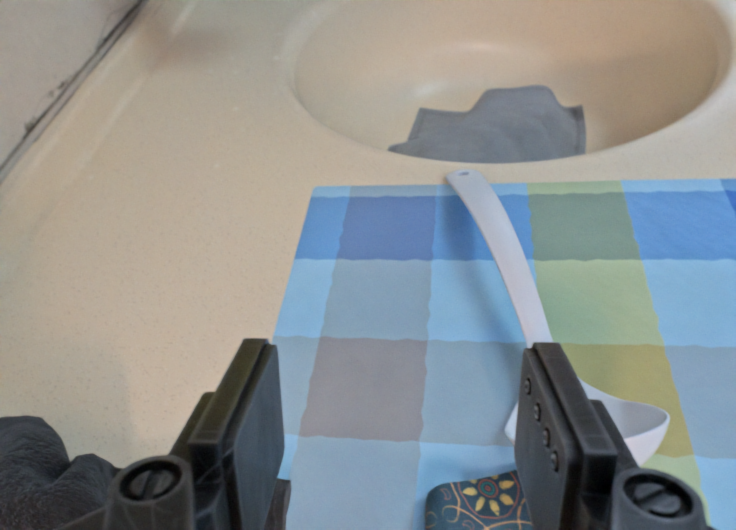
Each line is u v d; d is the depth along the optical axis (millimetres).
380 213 417
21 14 463
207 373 343
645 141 438
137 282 400
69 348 368
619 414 285
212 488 97
